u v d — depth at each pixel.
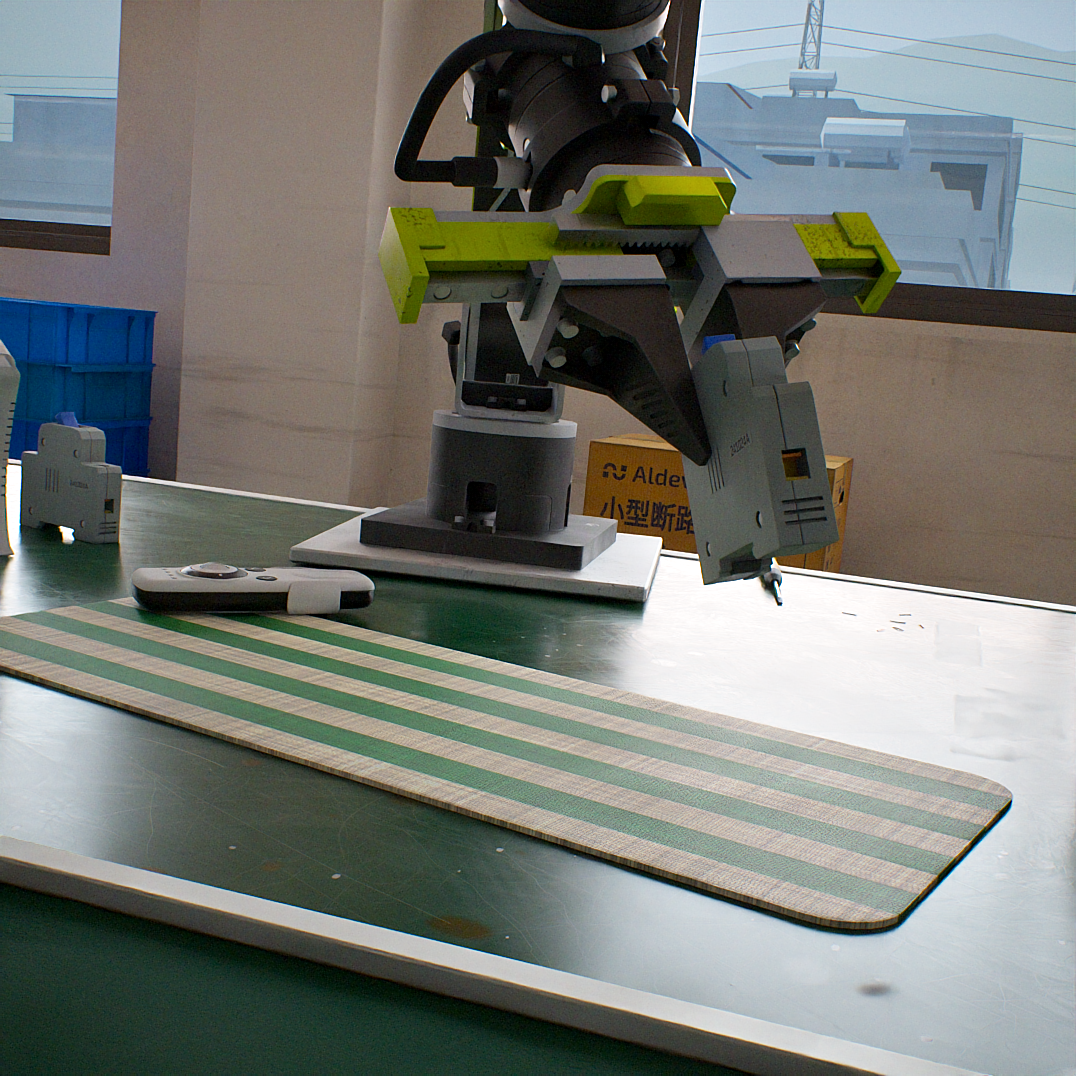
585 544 0.845
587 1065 0.294
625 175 0.463
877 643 0.758
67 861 0.359
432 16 3.501
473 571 0.816
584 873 0.398
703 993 0.331
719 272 0.465
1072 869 0.437
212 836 0.401
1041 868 0.435
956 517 3.219
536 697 0.576
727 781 0.487
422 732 0.513
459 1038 0.300
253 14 3.401
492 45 0.460
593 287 0.445
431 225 0.453
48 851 0.365
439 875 0.387
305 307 3.444
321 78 3.361
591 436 3.487
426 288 0.446
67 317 3.343
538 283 0.454
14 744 0.465
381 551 0.844
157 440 3.907
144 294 3.868
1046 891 0.416
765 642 0.734
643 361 0.442
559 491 0.889
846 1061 0.293
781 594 0.884
